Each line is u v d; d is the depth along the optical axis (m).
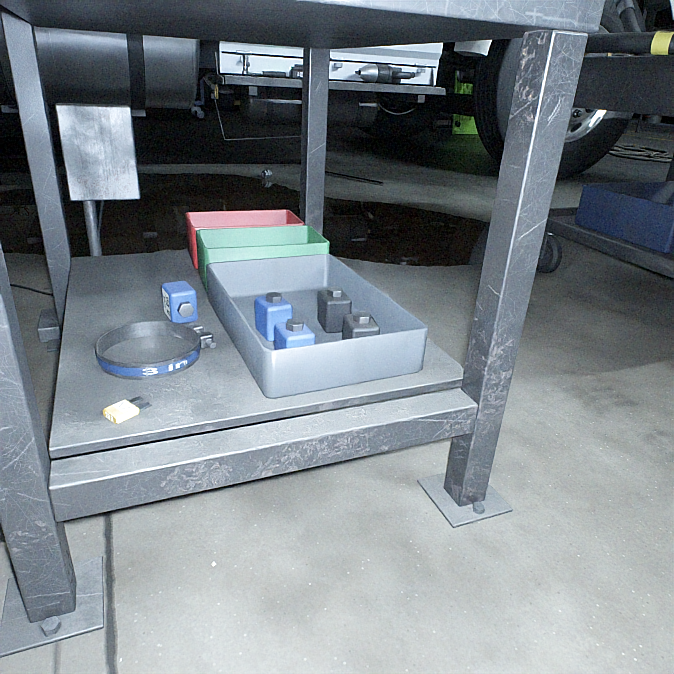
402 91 2.522
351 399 0.592
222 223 1.029
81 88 2.241
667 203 1.654
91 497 0.477
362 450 0.576
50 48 2.069
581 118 3.033
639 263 1.222
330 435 0.550
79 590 0.545
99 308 0.769
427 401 0.614
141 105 2.429
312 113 1.015
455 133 5.750
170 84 2.327
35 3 0.494
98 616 0.520
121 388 0.582
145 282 0.872
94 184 0.964
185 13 0.504
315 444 0.547
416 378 0.636
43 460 0.457
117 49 2.149
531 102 0.485
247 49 2.343
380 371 0.618
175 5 0.444
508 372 0.609
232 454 0.514
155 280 0.882
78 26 0.775
